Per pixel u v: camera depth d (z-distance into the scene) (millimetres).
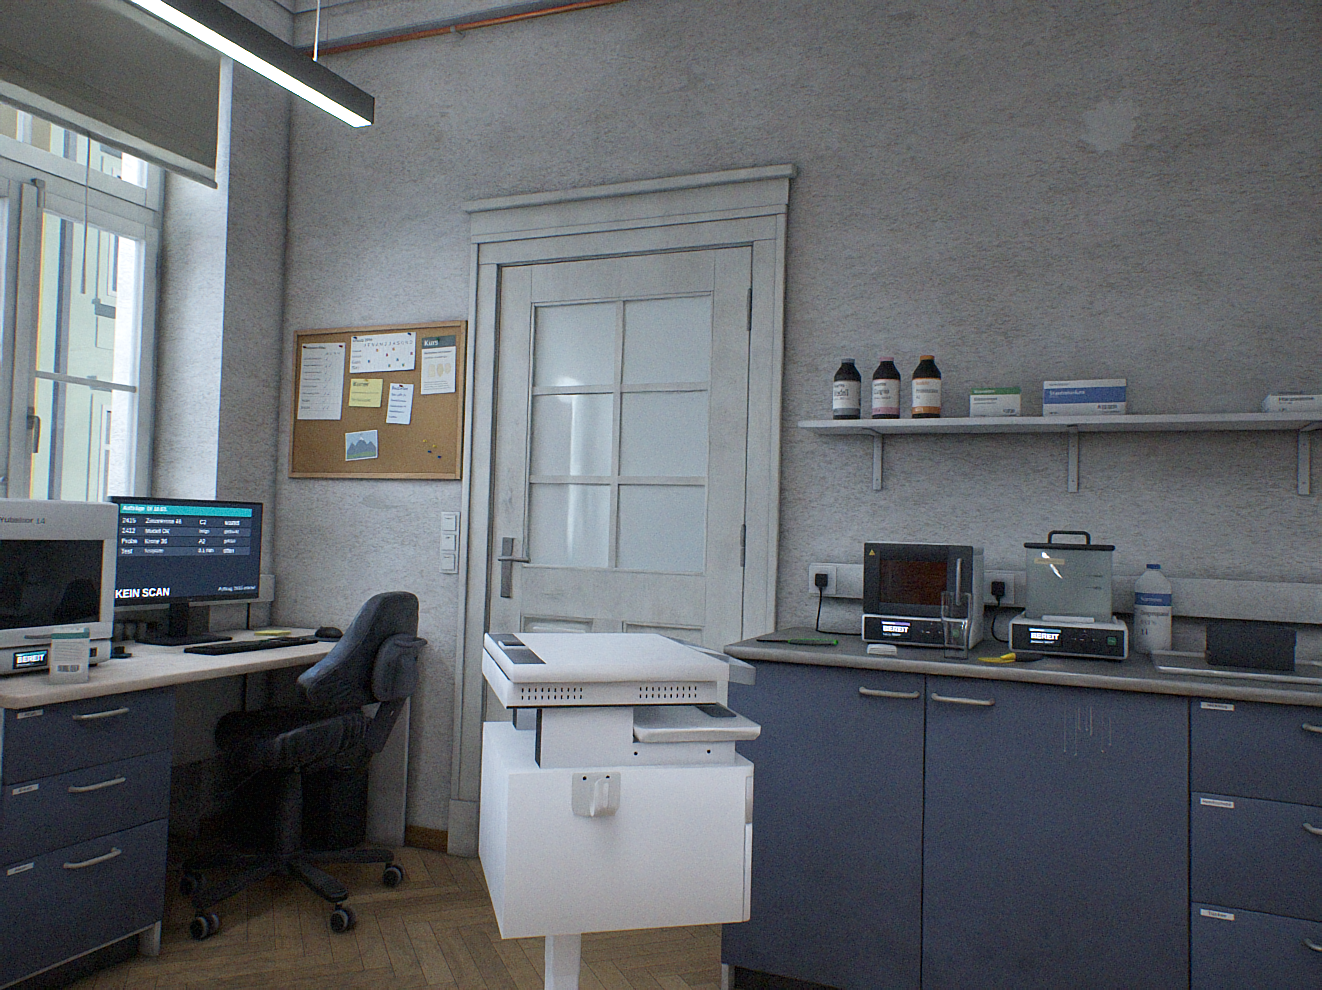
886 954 2443
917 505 3093
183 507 3422
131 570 3259
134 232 3821
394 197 3912
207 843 3711
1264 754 2161
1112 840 2265
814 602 3203
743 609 3293
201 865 3186
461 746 3666
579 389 3570
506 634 2002
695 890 1655
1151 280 2871
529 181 3680
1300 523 2708
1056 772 2315
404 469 3824
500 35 3755
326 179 4045
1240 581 2710
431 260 3832
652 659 1685
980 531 3018
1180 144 2859
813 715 2537
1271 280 2759
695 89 3441
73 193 3611
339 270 4000
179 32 3681
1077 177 2959
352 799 3660
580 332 3593
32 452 3424
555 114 3650
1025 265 3003
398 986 2611
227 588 3581
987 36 3076
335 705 2948
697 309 3423
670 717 1753
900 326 3137
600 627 3491
